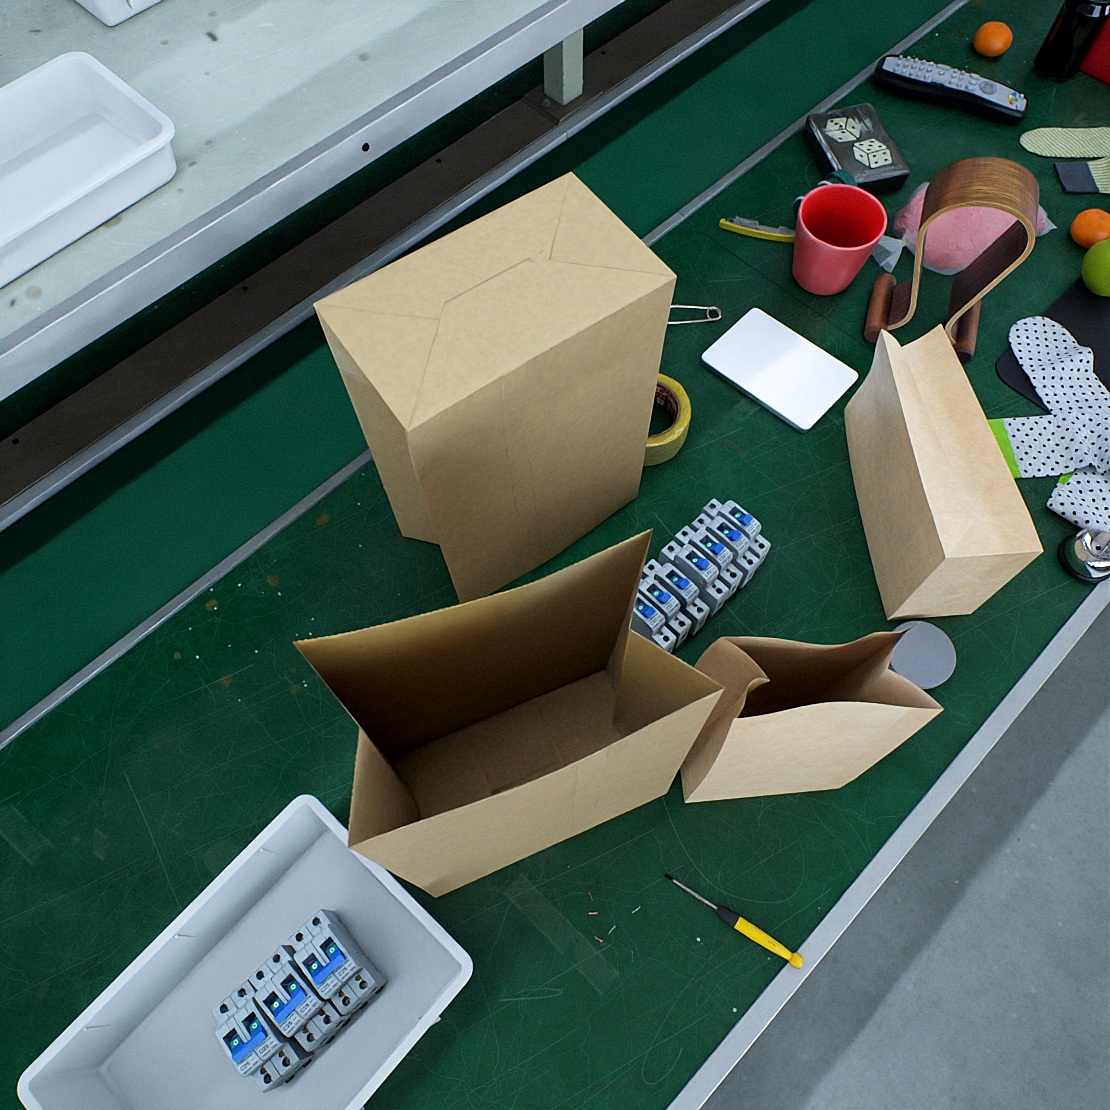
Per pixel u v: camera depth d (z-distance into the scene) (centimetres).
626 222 114.3
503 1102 71.5
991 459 80.8
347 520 95.4
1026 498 95.6
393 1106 71.4
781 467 97.7
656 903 78.0
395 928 77.0
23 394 103.3
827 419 100.4
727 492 96.4
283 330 106.5
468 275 64.6
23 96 70.3
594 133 121.8
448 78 76.1
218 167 71.5
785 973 75.3
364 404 72.8
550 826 70.6
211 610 90.9
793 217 114.3
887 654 62.9
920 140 120.5
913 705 61.3
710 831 80.7
